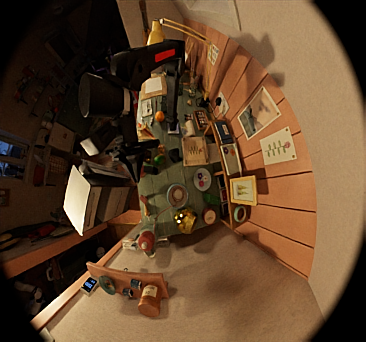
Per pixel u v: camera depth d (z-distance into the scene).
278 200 0.191
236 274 0.206
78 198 0.393
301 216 0.095
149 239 0.336
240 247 0.334
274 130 0.185
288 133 0.134
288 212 0.144
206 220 0.445
